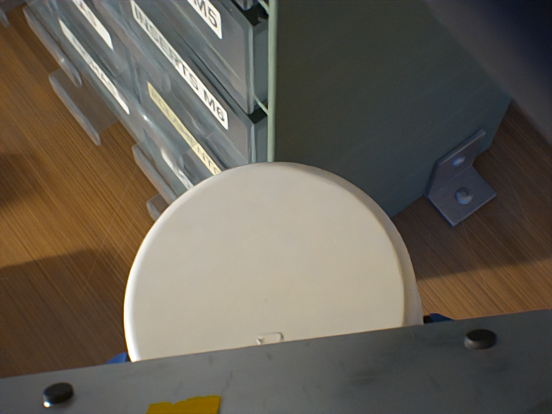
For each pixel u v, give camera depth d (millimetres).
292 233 270
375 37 350
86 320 532
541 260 548
